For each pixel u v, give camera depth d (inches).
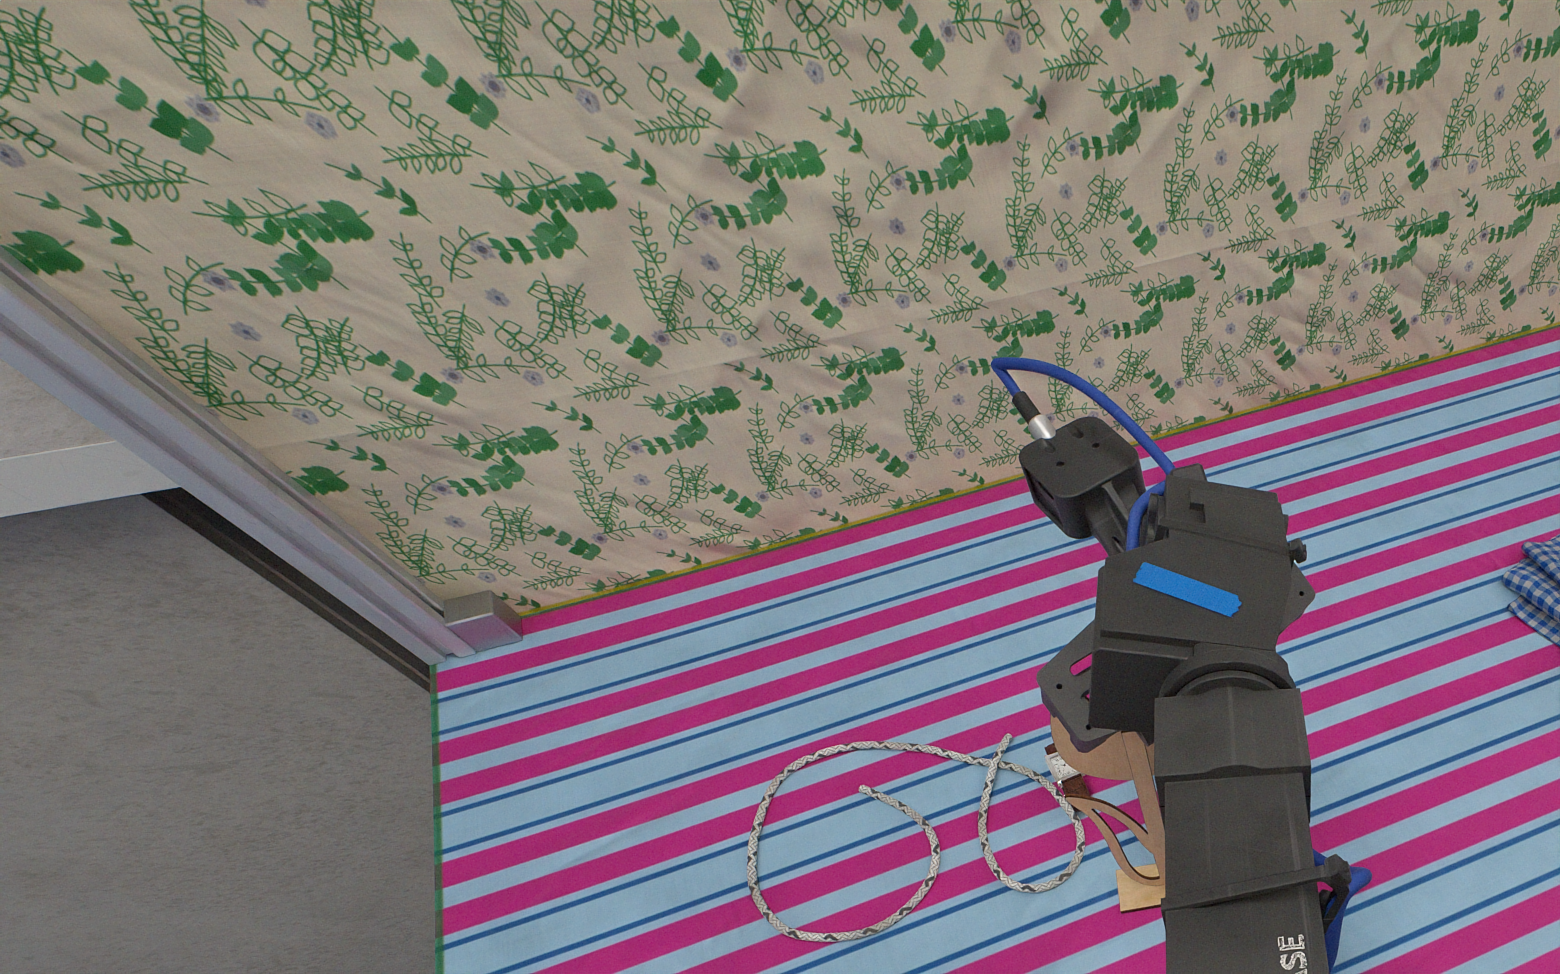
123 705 35.03
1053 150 29.59
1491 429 40.38
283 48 22.41
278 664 35.84
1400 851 29.54
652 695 32.67
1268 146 32.24
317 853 42.91
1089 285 33.43
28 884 39.04
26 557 30.71
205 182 23.56
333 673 36.85
